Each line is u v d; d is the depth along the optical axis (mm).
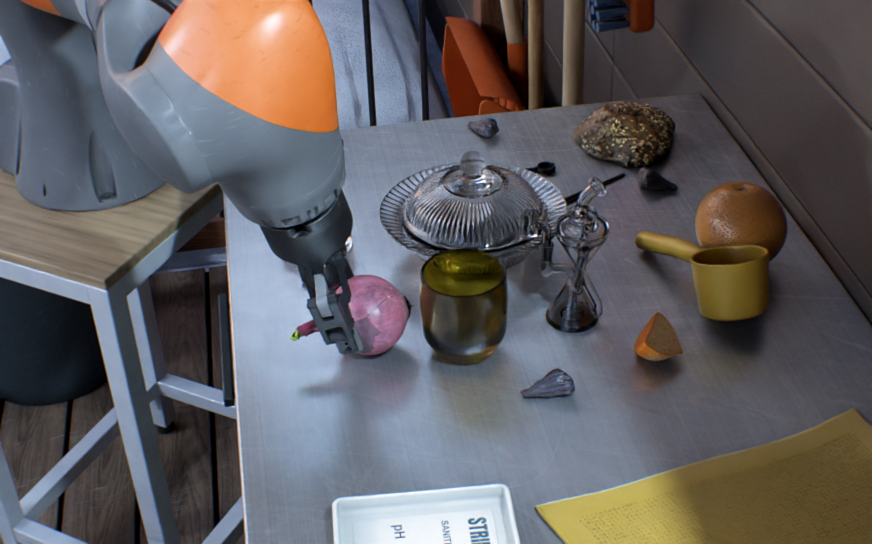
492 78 2310
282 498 1019
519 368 1145
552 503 996
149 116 881
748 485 1004
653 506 990
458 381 1133
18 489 2311
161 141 885
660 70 1733
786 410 1082
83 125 1662
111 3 984
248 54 868
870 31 1111
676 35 1647
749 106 1427
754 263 1139
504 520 984
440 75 3701
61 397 2503
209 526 2222
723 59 1489
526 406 1101
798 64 1277
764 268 1150
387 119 2900
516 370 1142
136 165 1711
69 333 2428
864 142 1153
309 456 1059
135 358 1665
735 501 990
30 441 2421
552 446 1058
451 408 1103
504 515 988
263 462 1054
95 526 2228
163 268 2917
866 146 1150
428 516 990
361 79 2902
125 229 1662
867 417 1069
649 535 964
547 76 2432
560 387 1098
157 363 2333
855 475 1006
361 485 1028
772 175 1385
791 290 1226
